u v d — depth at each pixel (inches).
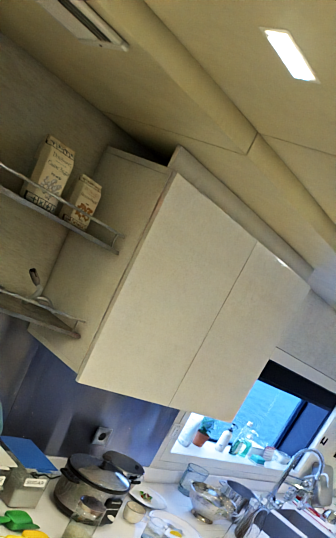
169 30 33.31
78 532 69.27
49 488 80.98
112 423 88.51
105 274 58.21
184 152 52.56
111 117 56.15
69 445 84.99
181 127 45.92
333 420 147.11
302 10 23.73
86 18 32.33
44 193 51.90
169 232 56.09
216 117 39.62
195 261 61.01
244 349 77.57
